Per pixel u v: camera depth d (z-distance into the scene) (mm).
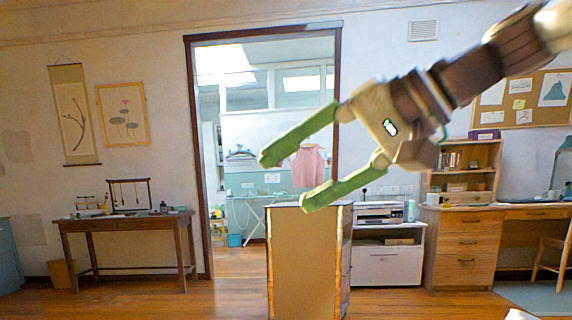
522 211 3163
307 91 7812
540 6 335
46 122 3917
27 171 4114
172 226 3616
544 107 3399
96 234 4274
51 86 3790
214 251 6102
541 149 3517
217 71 5914
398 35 3339
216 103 8469
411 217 3522
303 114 5971
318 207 493
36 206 4238
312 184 5927
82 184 4097
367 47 3394
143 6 3473
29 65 3748
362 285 3660
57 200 4188
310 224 2389
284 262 2521
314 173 5887
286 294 2594
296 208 2380
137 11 3491
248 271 4624
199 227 4119
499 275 3935
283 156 456
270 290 2610
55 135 3952
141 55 3611
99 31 3563
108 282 4406
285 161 6236
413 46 3354
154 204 4086
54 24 3601
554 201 3226
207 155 8366
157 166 3947
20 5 3569
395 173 3723
